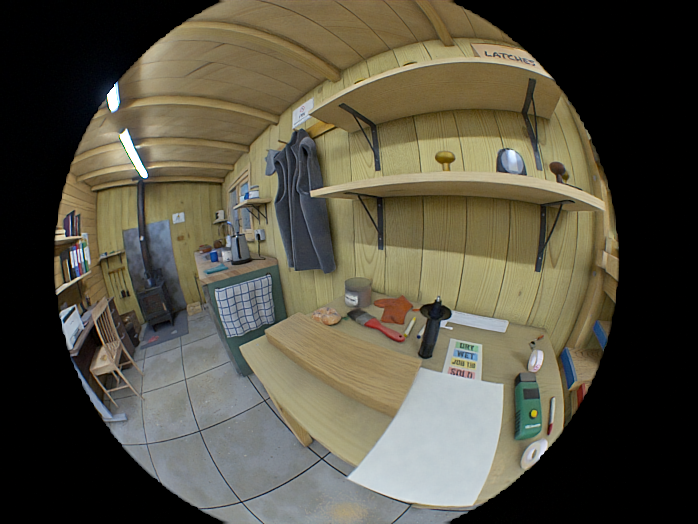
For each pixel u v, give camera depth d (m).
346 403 0.250
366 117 0.484
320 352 0.347
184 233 1.998
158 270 1.577
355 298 0.597
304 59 0.391
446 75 0.186
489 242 0.388
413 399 0.234
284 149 0.723
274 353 0.388
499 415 0.119
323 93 0.641
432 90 0.267
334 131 0.674
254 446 0.532
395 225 0.606
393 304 0.599
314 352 0.347
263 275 1.205
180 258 1.991
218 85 0.452
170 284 1.856
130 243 1.242
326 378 0.290
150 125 0.431
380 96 0.348
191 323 1.758
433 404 0.211
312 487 0.315
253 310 1.073
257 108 0.789
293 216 0.792
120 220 1.039
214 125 0.838
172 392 0.688
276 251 1.267
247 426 0.668
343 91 0.342
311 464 0.473
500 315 0.382
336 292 0.904
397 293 0.660
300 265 0.857
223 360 1.249
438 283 0.536
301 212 0.809
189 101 0.439
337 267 0.858
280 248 1.213
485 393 0.183
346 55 0.404
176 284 1.939
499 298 0.384
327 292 0.955
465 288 0.469
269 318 1.172
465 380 0.236
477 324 0.389
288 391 0.276
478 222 0.402
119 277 1.101
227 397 0.864
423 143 0.449
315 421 0.212
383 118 0.482
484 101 0.217
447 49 0.185
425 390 0.248
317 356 0.334
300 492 0.272
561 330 0.176
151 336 1.237
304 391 0.279
